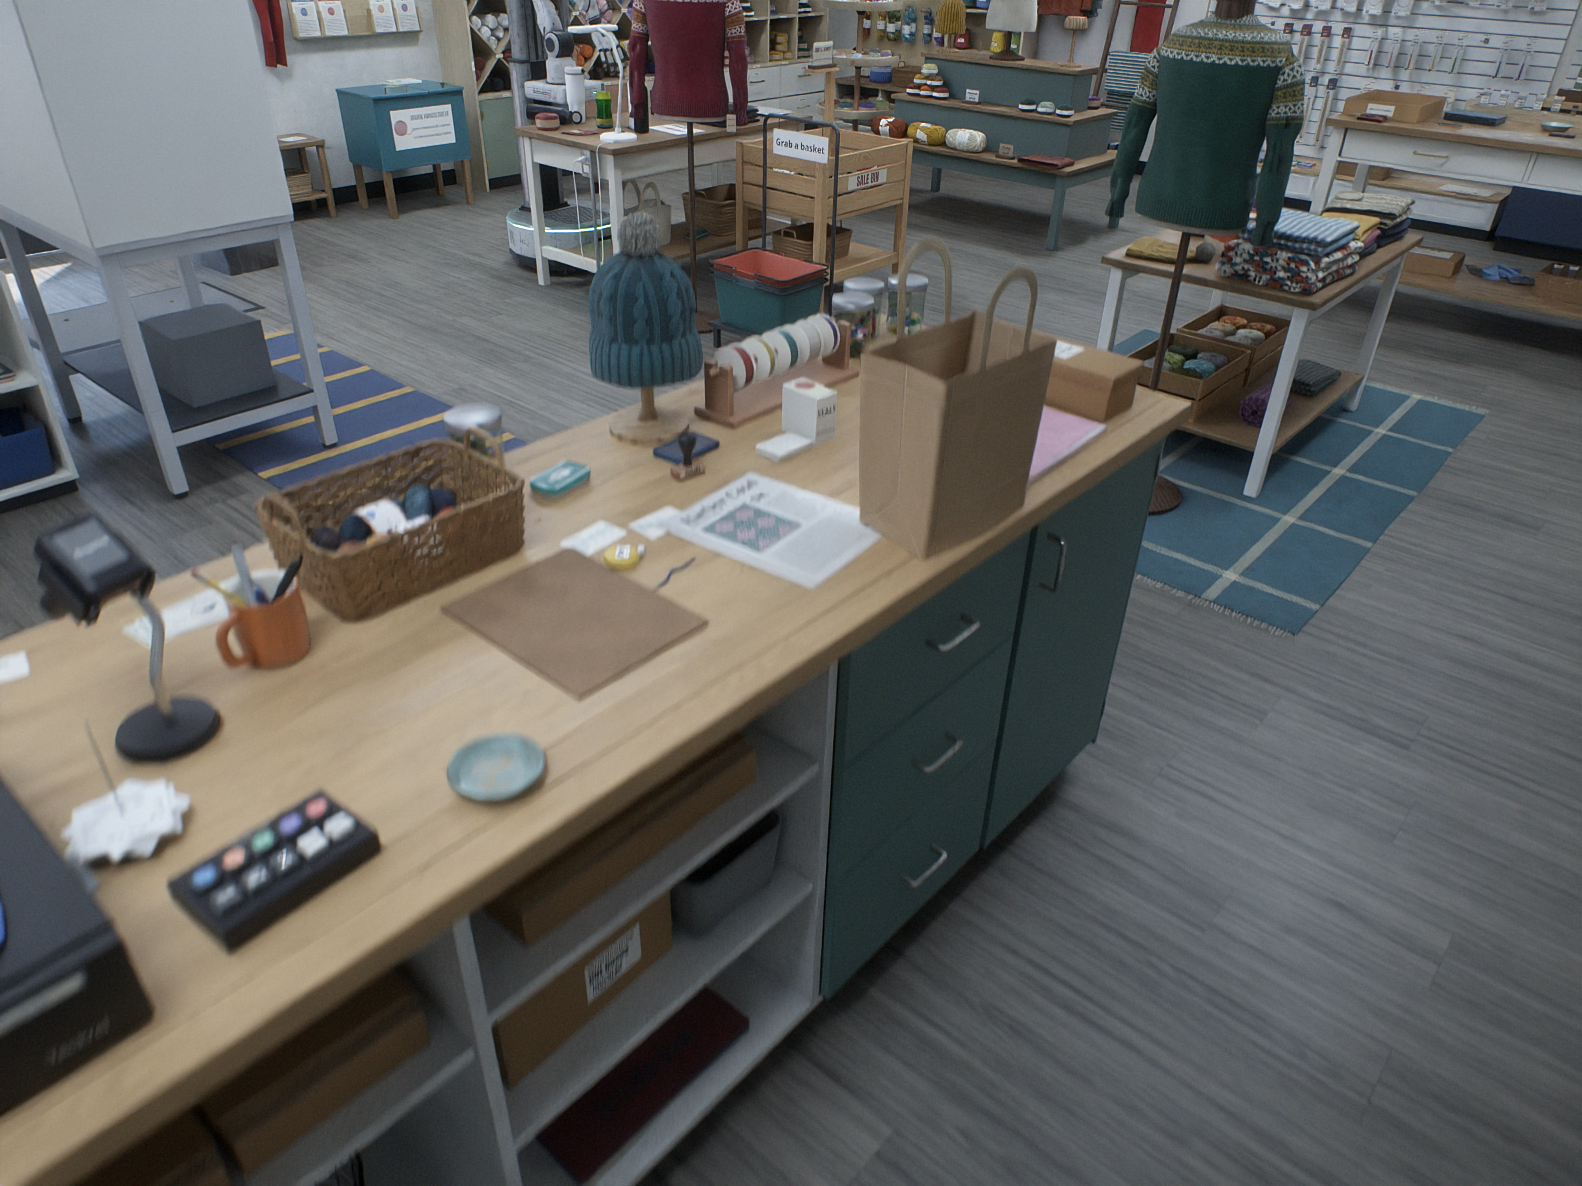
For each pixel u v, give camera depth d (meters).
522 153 5.730
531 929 1.274
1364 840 2.376
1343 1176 1.740
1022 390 1.531
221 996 0.908
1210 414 3.962
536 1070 1.426
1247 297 5.749
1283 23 7.331
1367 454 4.083
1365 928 2.169
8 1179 0.775
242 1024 0.885
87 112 2.971
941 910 2.182
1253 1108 1.835
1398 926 2.175
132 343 3.286
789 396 1.864
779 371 2.001
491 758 1.155
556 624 1.375
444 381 4.489
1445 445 4.171
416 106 6.535
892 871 1.869
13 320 3.282
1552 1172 1.754
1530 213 6.459
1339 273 3.520
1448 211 6.929
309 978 0.924
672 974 1.558
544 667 1.298
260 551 1.518
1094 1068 1.892
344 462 3.818
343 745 1.178
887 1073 1.874
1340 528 3.581
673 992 1.532
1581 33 6.365
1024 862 2.297
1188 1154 1.764
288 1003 0.905
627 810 1.386
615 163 4.926
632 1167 1.614
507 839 1.066
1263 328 4.364
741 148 5.189
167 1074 0.846
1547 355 5.087
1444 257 5.388
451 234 6.433
